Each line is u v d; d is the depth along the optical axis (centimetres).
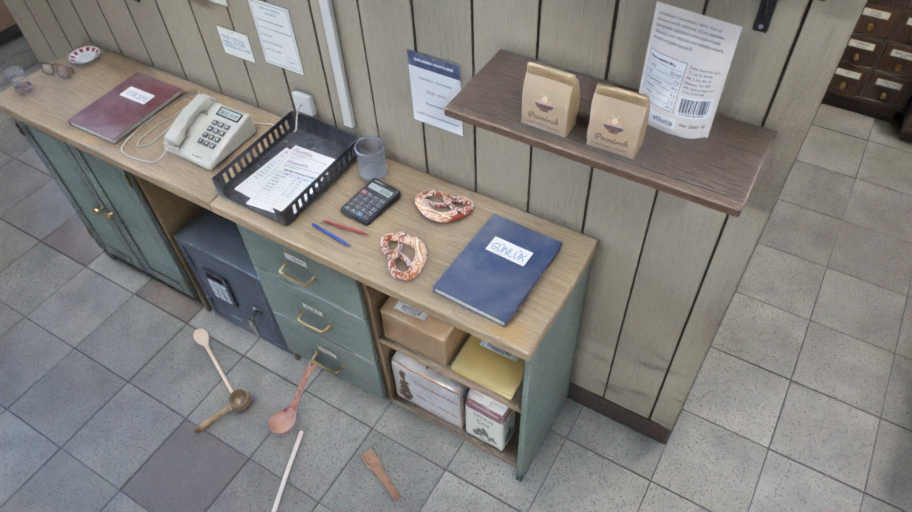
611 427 232.7
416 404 227.3
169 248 239.9
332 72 185.2
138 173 199.6
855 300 263.6
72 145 218.7
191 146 199.6
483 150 175.0
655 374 202.9
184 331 264.5
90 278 283.6
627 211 163.1
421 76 167.9
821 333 254.4
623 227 167.6
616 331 198.4
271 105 211.5
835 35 111.6
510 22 143.4
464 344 200.4
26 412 243.9
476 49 153.3
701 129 126.2
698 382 242.8
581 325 205.5
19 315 272.2
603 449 227.7
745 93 126.7
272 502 219.7
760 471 221.6
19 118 219.8
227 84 216.4
